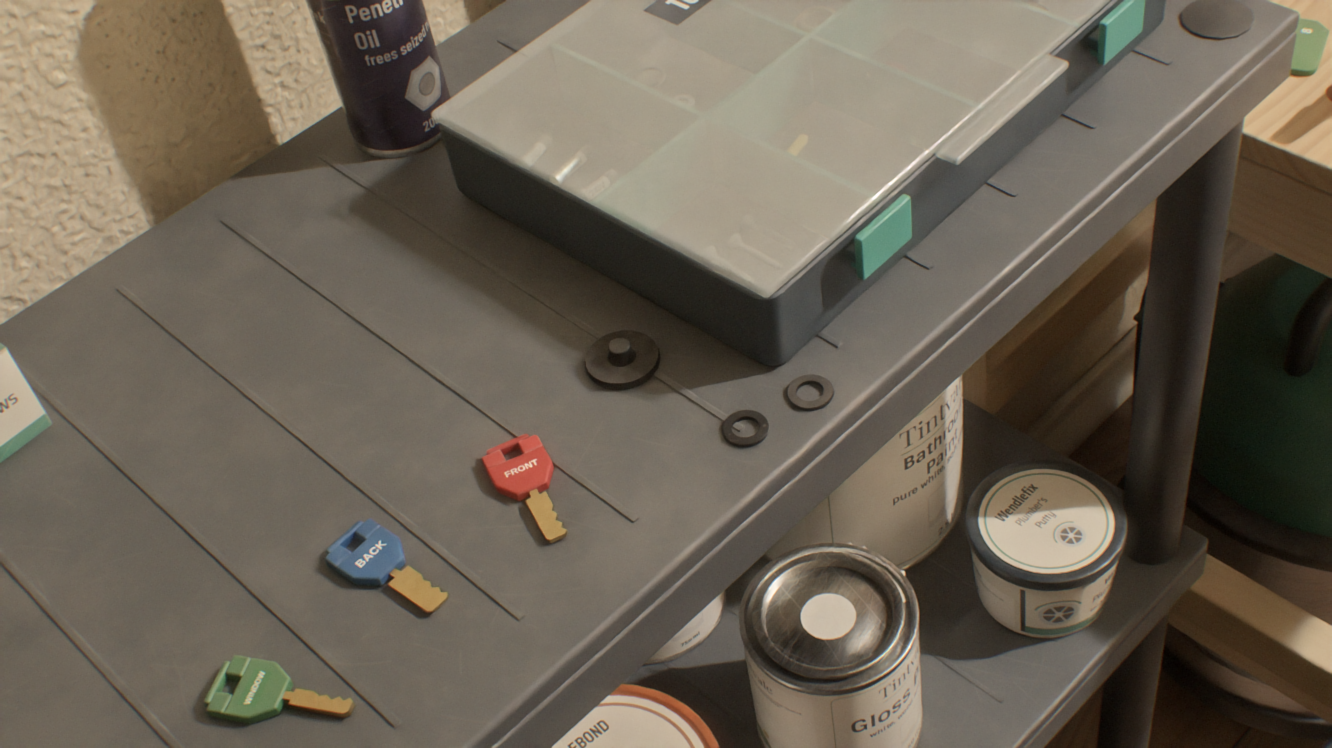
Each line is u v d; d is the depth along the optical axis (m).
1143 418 0.984
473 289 0.725
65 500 0.669
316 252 0.756
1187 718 1.579
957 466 1.084
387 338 0.709
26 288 0.788
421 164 0.791
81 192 0.785
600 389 0.673
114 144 0.785
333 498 0.651
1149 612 1.068
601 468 0.644
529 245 0.740
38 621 0.627
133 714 0.592
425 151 0.798
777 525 0.649
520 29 0.859
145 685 0.600
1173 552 1.075
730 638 1.080
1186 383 0.950
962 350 0.694
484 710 0.574
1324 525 1.286
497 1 0.918
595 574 0.608
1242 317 1.330
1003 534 1.023
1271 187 0.975
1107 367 1.776
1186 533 1.091
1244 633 1.263
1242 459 1.301
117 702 0.596
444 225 0.758
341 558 0.623
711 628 1.083
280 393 0.696
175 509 0.658
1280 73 0.802
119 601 0.629
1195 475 1.349
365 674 0.591
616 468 0.643
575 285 0.718
